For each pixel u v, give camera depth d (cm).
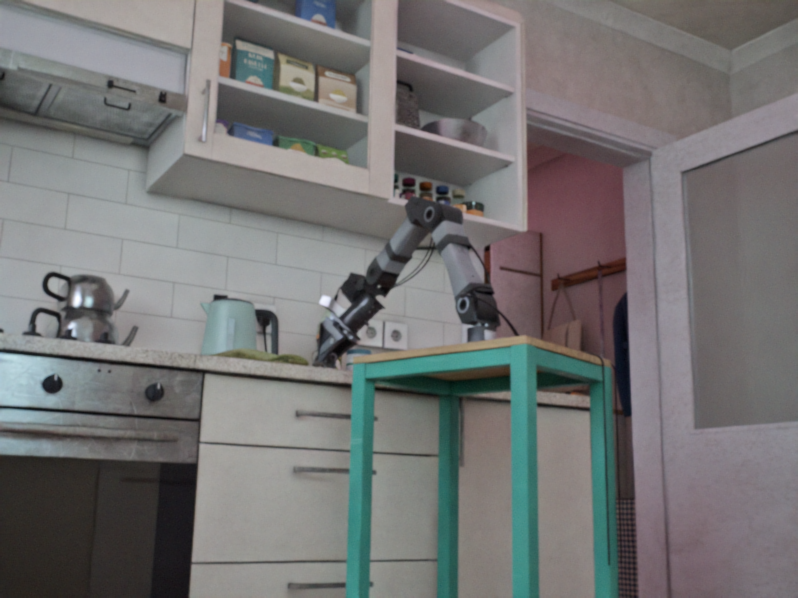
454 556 208.1
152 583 178.7
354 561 184.5
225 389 194.5
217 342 231.5
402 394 217.7
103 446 178.5
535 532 162.5
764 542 302.9
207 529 186.9
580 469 242.8
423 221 212.0
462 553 218.4
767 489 304.8
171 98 228.0
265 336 260.8
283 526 195.8
